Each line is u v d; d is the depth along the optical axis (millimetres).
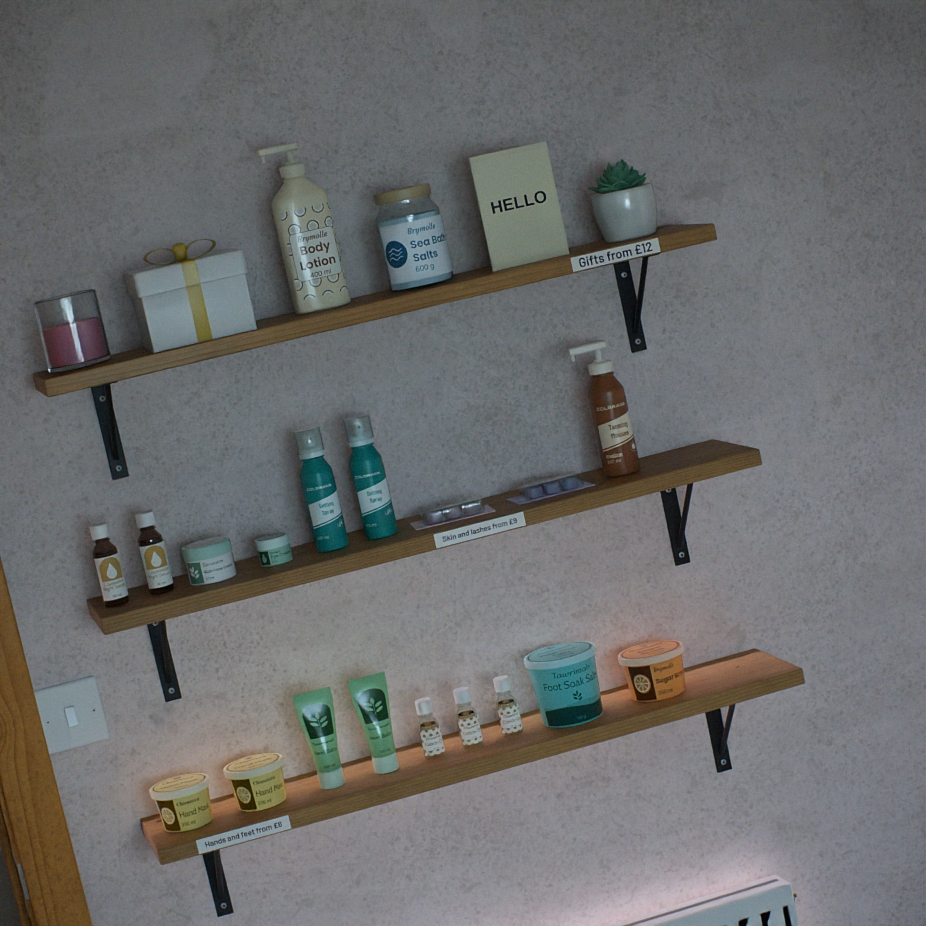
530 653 3170
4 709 3046
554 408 3219
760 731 3330
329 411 3142
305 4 3093
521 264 3068
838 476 3330
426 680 3203
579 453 3232
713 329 3267
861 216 3310
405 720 3200
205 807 3018
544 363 3210
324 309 3012
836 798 3367
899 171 3319
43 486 3055
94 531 2969
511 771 3243
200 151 3073
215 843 2973
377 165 3133
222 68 3072
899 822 3395
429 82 3142
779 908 3262
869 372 3330
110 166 3046
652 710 3108
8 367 3033
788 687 3151
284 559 3025
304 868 3180
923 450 3360
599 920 3291
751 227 3270
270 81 3089
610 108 3207
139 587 3081
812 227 3293
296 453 3135
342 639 3169
